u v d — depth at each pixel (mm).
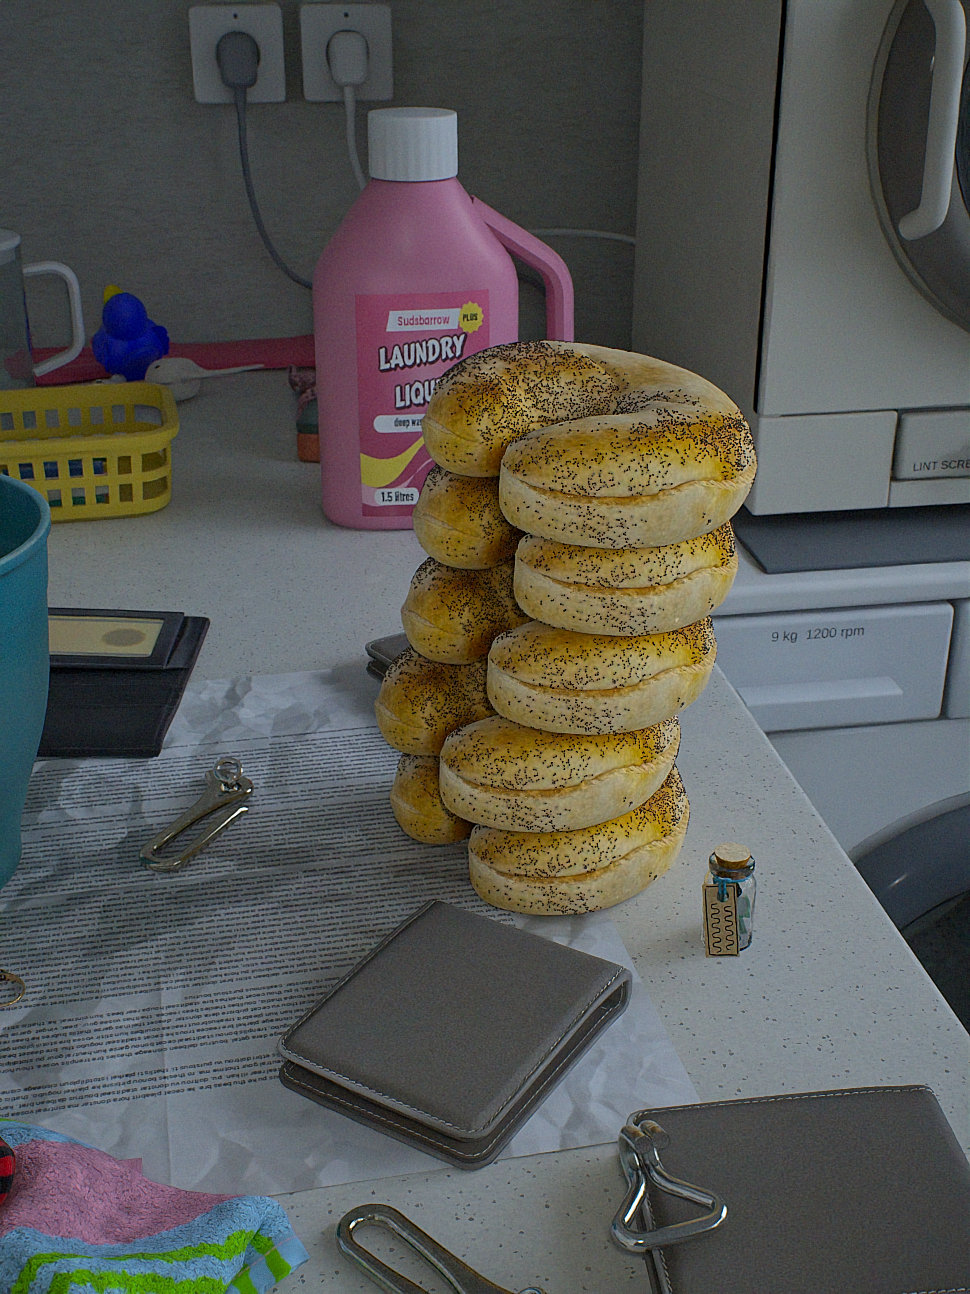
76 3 1460
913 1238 507
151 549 1096
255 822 774
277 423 1353
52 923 699
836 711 1184
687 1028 636
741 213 1211
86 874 734
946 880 1246
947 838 1248
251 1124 585
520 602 646
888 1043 628
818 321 1176
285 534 1121
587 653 648
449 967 636
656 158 1430
